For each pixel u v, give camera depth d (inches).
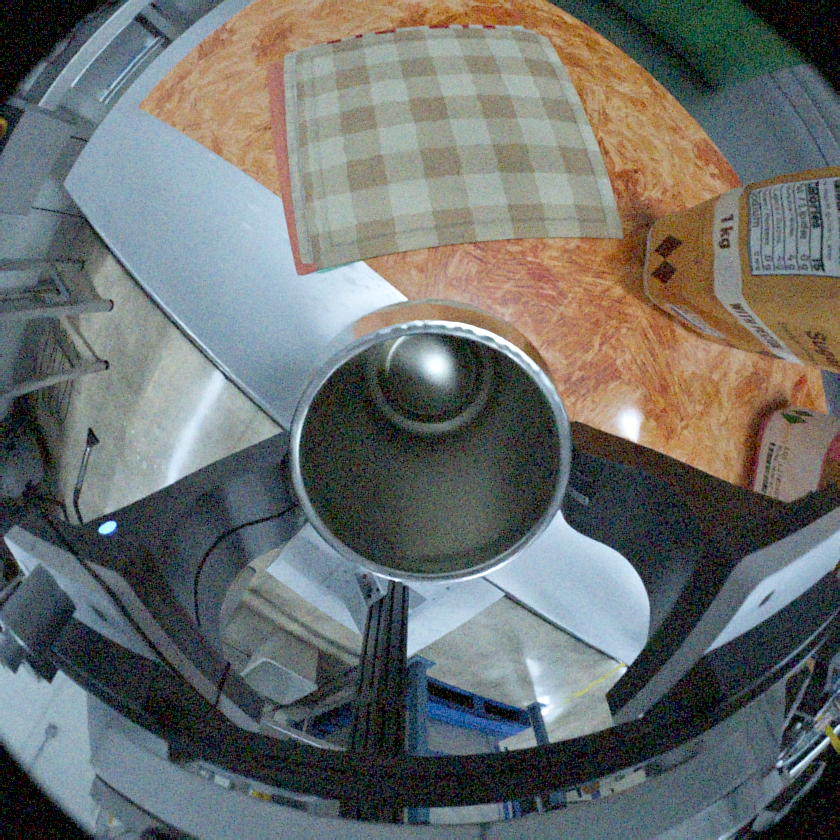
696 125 5.03
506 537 3.19
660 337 6.97
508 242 6.45
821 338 2.41
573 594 9.06
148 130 4.95
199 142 5.34
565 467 2.61
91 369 36.34
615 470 2.68
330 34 4.49
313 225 6.12
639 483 2.52
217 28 3.71
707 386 7.30
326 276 6.66
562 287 6.70
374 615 24.10
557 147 5.61
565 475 2.63
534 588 8.90
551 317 6.88
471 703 58.78
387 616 23.24
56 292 34.77
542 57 4.72
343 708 60.28
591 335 6.98
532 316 6.88
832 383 7.30
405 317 2.65
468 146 5.67
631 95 5.00
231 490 2.68
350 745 13.34
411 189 5.96
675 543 2.03
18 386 20.91
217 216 6.11
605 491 2.80
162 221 5.98
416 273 6.62
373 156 5.71
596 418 7.50
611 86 4.97
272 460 3.03
